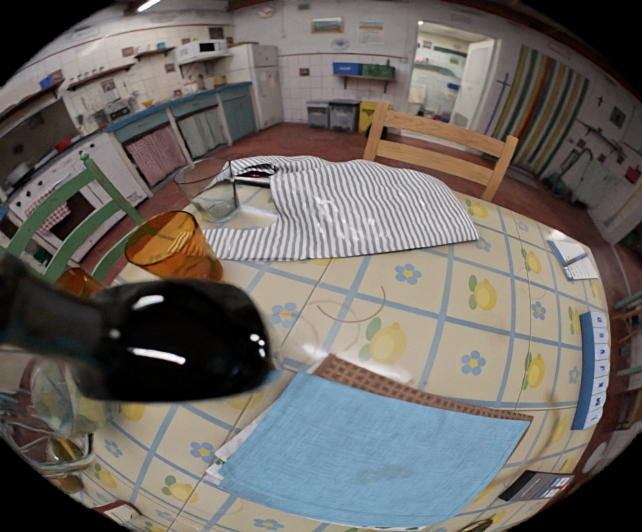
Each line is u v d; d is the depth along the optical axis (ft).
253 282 0.776
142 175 5.702
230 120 6.206
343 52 4.723
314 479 0.317
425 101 9.685
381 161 5.988
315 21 3.257
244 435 0.425
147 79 3.370
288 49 4.918
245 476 0.312
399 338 0.644
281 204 0.886
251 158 1.174
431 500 0.204
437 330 0.653
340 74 5.332
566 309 0.644
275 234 0.905
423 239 0.855
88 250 3.904
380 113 1.677
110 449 0.286
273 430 0.427
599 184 3.856
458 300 0.718
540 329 0.608
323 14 2.830
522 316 0.655
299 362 0.604
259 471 0.329
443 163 1.807
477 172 1.715
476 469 0.266
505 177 6.039
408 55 4.127
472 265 0.812
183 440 0.404
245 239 0.876
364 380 0.528
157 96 4.266
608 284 3.107
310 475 0.327
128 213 1.541
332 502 0.247
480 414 0.424
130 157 4.429
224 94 5.092
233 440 0.411
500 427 0.359
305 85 6.719
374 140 1.904
